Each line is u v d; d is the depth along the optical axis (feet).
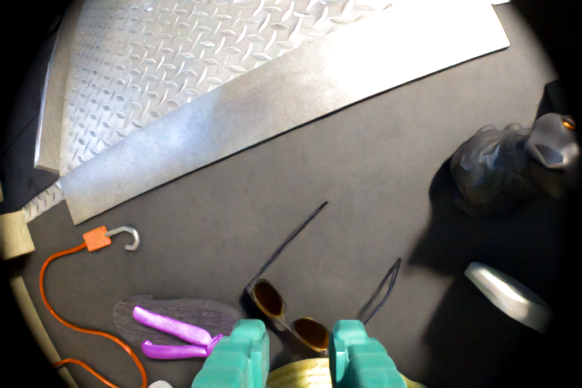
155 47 1.238
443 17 0.828
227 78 1.036
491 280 0.745
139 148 1.164
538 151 0.502
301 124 0.994
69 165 1.305
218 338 1.085
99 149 1.231
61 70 1.488
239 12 1.092
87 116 1.329
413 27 0.856
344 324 0.626
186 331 1.056
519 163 0.639
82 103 1.376
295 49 0.957
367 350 0.551
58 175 3.845
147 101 1.172
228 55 1.060
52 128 1.351
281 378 1.153
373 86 0.915
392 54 0.886
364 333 0.592
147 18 1.324
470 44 0.821
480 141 0.754
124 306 1.209
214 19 1.135
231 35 1.078
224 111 1.050
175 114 1.101
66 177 1.301
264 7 1.051
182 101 1.094
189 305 1.146
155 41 1.249
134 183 1.195
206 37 1.126
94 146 1.251
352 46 0.912
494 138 0.726
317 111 0.970
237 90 1.027
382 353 0.533
